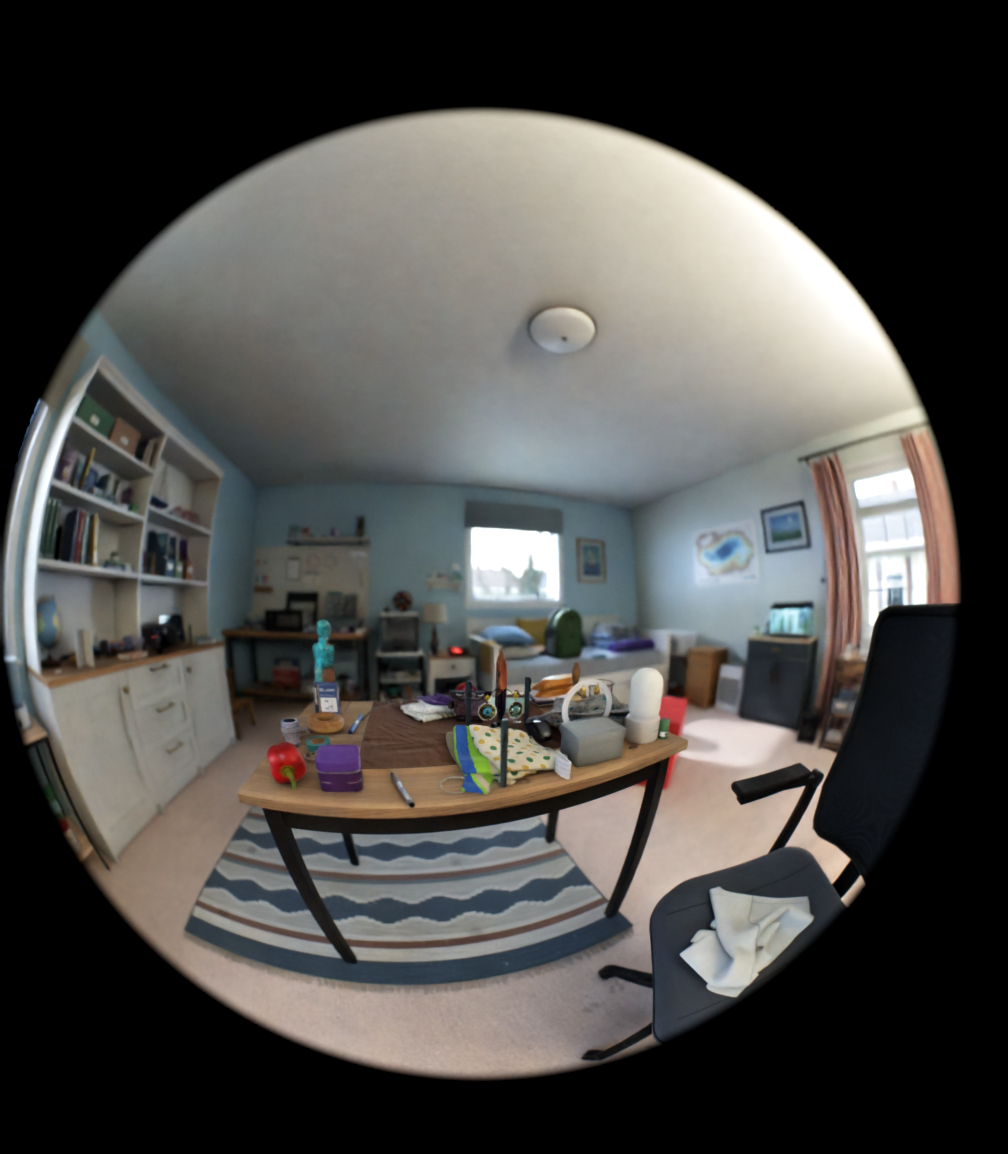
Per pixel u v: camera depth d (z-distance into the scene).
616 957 0.383
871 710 0.196
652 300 0.820
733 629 2.516
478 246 0.670
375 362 1.407
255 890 0.535
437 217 0.500
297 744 0.580
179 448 1.131
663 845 0.898
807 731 1.186
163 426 0.878
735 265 0.373
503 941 0.540
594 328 1.091
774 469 1.853
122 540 0.856
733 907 0.198
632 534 4.169
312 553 3.104
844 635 1.135
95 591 0.659
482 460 2.891
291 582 3.034
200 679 1.368
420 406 1.935
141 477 0.890
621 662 2.862
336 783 0.435
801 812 0.301
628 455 2.564
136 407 0.594
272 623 2.421
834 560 1.294
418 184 0.315
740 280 0.441
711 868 0.636
